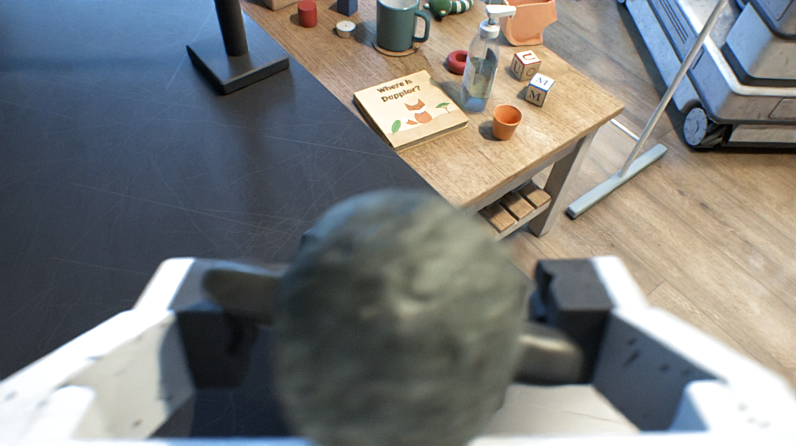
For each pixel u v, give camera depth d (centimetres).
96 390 7.6
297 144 39.2
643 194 146.4
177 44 44.8
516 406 29.2
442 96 97.8
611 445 5.5
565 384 7.6
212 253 33.4
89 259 32.6
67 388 7.0
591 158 152.9
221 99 41.4
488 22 86.7
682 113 160.2
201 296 8.9
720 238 139.4
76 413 6.6
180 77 42.5
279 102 41.6
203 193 36.1
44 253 32.6
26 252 32.6
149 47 44.4
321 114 41.2
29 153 37.0
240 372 9.5
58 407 6.7
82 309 30.7
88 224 34.0
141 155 37.6
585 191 145.5
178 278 9.3
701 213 143.9
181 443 5.5
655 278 130.9
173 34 45.6
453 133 95.1
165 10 47.5
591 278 9.4
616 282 9.3
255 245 34.0
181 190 36.1
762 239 140.2
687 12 155.5
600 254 133.9
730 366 7.5
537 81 98.8
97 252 32.9
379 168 38.4
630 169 146.8
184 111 40.4
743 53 135.6
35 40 44.0
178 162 37.5
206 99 41.3
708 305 127.4
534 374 7.5
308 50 105.7
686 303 127.4
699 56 149.8
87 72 42.2
